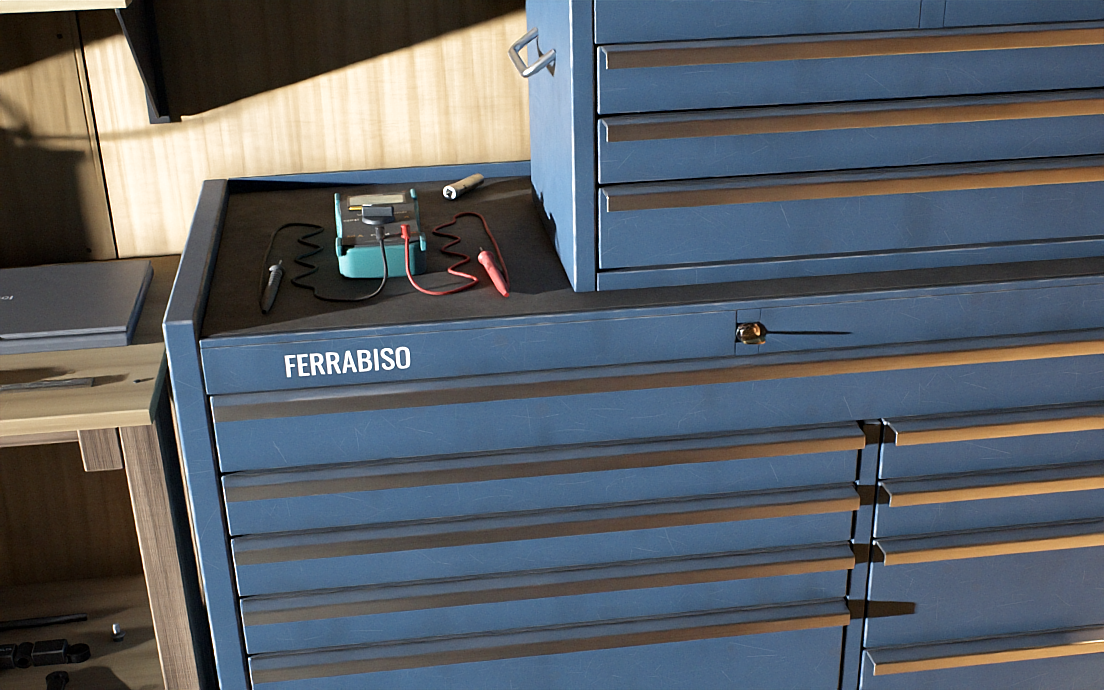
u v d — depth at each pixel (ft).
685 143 4.277
